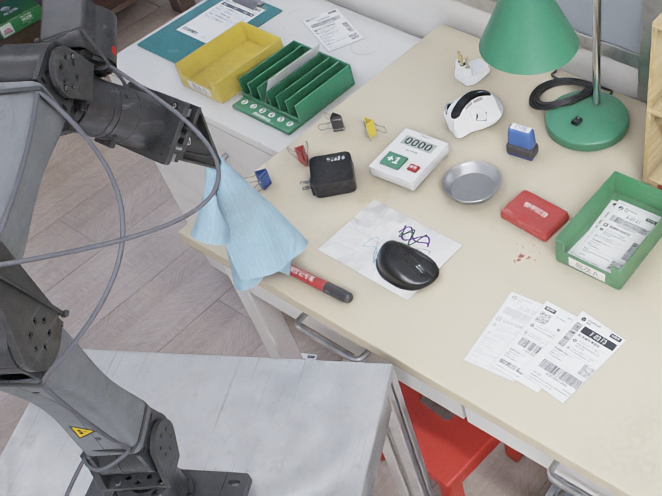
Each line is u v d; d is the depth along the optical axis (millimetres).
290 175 1410
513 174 1404
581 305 1229
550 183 1390
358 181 1399
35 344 725
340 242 1312
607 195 1351
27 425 1100
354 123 1492
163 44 1745
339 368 1149
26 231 734
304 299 1243
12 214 716
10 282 689
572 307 1227
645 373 1153
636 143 1449
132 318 2168
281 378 1140
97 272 2268
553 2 1146
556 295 1241
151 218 2392
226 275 2254
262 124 1585
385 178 1388
